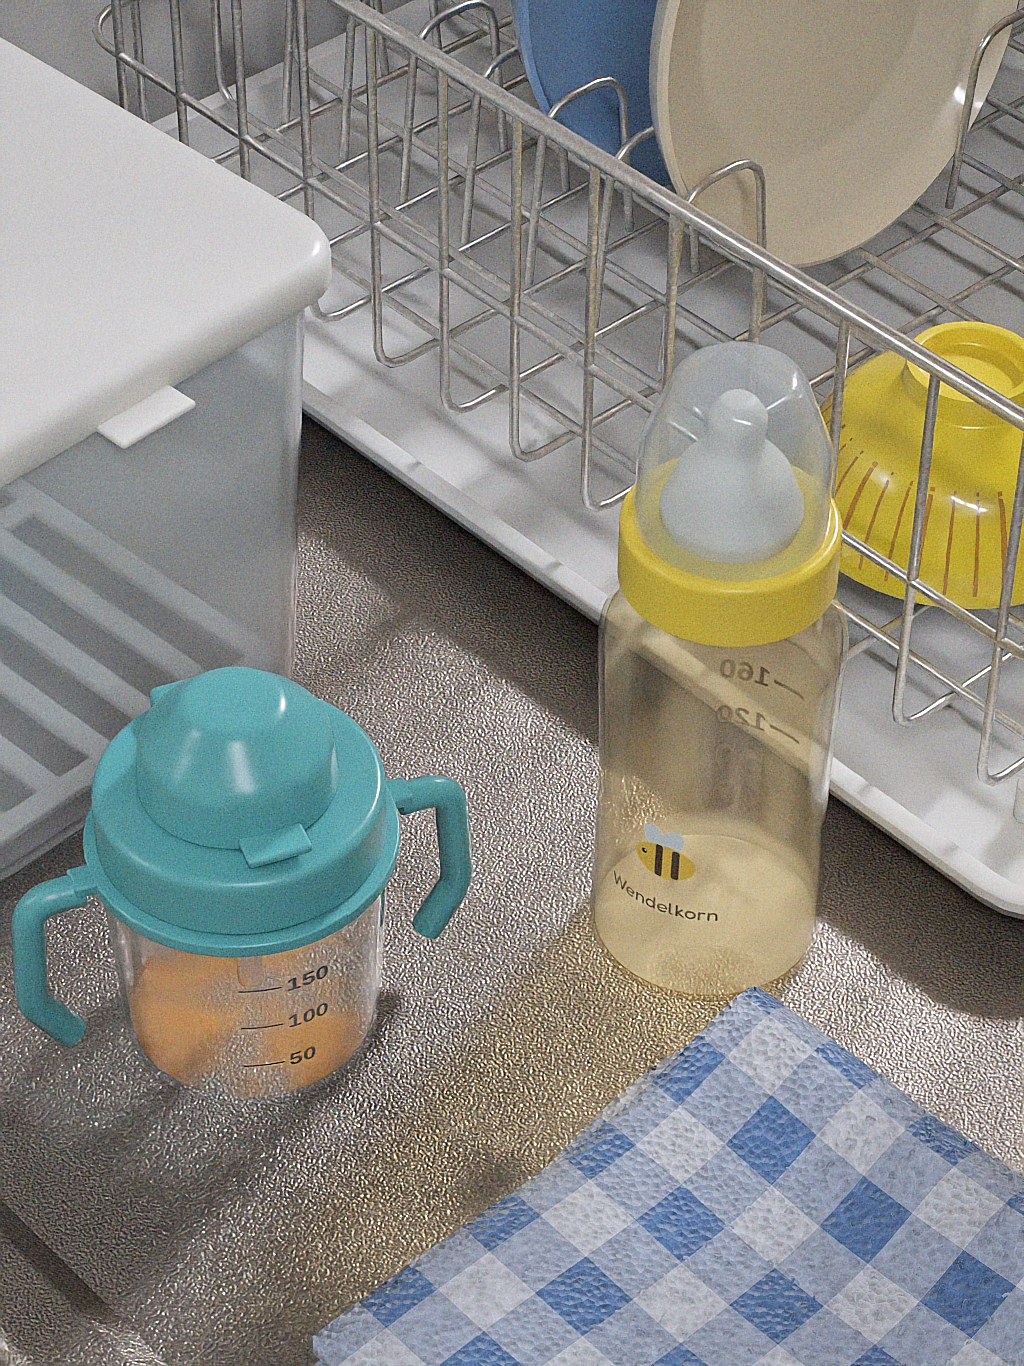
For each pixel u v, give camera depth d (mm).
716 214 1043
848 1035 882
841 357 864
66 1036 858
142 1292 820
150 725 816
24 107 921
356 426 1034
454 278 982
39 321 850
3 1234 826
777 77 1045
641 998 891
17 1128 857
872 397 966
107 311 853
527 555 990
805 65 1052
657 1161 822
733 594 797
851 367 1085
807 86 1057
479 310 1106
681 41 1005
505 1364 778
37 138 910
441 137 953
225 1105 863
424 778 855
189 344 848
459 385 1076
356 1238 832
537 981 895
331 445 1059
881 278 1120
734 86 1034
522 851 930
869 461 954
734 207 1050
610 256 1128
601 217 1033
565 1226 807
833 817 940
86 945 903
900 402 958
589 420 964
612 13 1071
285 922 814
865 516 954
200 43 1174
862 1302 794
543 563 988
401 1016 885
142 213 885
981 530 944
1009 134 1183
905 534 949
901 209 1090
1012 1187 811
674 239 895
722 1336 787
